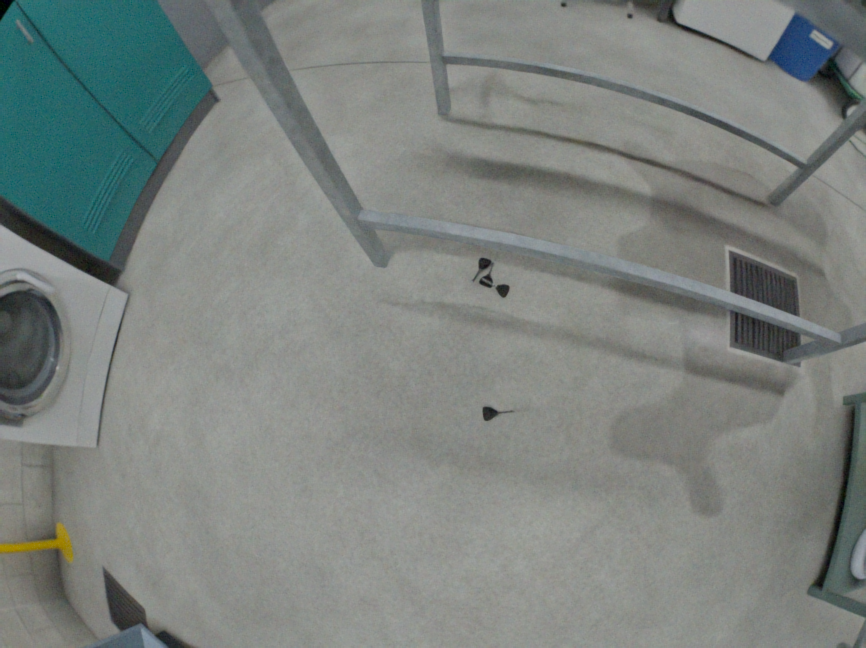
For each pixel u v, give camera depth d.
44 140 0.317
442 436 0.767
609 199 0.909
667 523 0.715
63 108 0.337
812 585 0.631
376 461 0.752
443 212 0.896
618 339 0.818
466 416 0.777
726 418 0.771
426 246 0.872
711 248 0.880
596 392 0.789
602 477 0.745
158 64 0.645
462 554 0.704
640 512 0.723
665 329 0.824
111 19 0.315
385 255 0.830
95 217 0.658
